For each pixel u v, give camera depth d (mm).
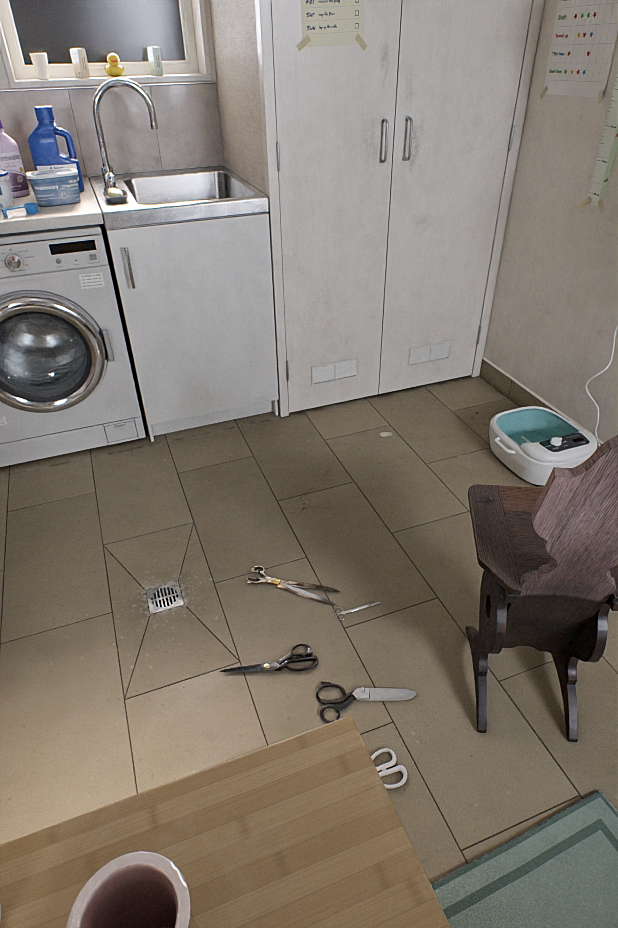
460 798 1295
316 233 2188
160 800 535
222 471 2271
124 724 1444
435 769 1346
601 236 2021
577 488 907
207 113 2404
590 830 1234
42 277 1968
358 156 2089
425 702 1481
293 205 2101
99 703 1491
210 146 2475
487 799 1293
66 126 2260
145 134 2368
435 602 1738
